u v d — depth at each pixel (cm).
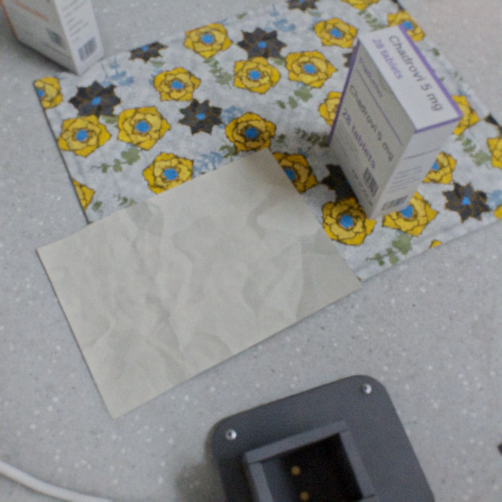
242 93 50.2
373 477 36.1
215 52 52.3
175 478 36.4
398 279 43.2
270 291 41.9
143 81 50.5
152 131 48.1
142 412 38.1
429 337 41.2
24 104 49.3
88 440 37.2
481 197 46.3
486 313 42.2
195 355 39.5
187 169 46.5
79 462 36.6
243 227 44.2
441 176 47.1
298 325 41.3
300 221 44.6
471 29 55.3
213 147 47.5
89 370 39.3
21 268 42.5
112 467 36.6
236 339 40.2
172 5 55.3
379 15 55.2
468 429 38.4
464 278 43.4
